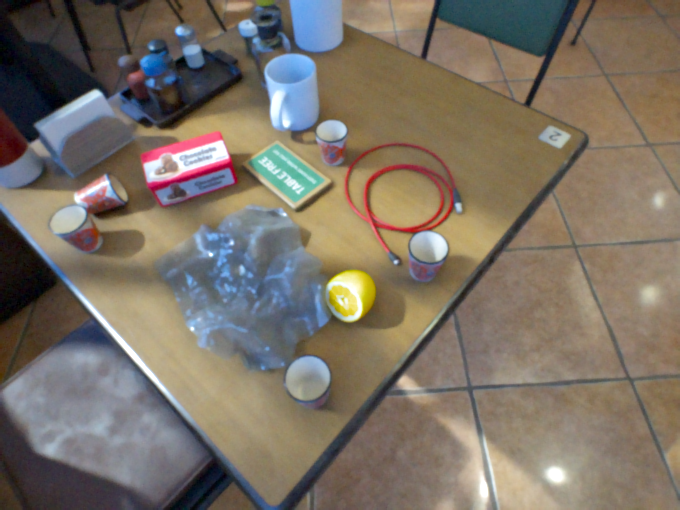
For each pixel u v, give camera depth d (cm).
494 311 133.1
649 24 214.5
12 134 65.2
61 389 77.0
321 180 67.2
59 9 241.8
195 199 67.4
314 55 87.3
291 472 46.1
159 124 75.4
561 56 202.6
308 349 53.5
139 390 76.3
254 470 46.3
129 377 77.9
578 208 153.7
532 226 150.1
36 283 137.5
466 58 204.3
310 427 48.5
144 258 61.7
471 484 107.8
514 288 137.2
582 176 161.8
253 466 46.5
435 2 114.3
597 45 206.4
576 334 128.2
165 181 63.1
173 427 72.6
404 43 212.6
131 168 71.6
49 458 71.1
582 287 136.6
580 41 208.6
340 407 49.5
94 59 214.0
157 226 64.8
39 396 76.3
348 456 112.2
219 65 85.7
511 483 107.7
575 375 121.6
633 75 193.2
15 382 78.2
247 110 78.7
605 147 169.8
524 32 104.4
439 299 56.6
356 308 51.8
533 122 74.4
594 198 155.9
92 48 219.4
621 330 128.4
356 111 77.5
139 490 68.0
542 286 137.3
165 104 76.2
